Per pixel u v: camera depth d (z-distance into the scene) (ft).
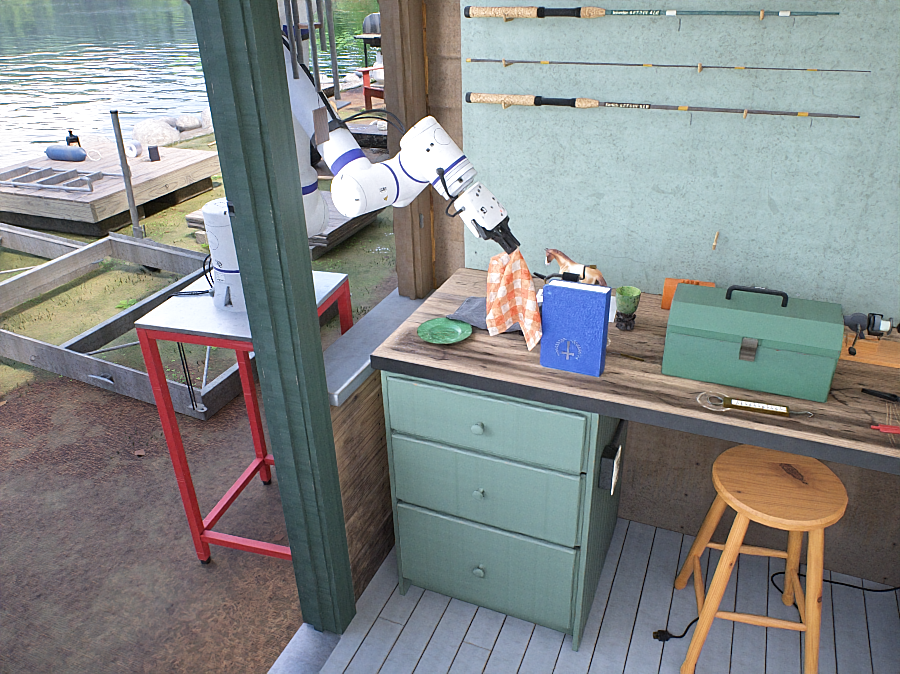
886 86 5.349
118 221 17.679
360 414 6.673
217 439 9.873
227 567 7.778
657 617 7.066
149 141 28.378
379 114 30.195
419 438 6.240
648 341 6.010
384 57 6.561
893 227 5.761
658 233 6.533
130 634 7.030
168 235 17.356
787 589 6.992
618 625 6.992
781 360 5.107
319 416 5.852
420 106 6.814
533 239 7.049
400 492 6.584
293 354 5.447
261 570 7.728
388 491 7.591
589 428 5.512
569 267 6.513
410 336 6.191
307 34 5.927
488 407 5.723
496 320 5.503
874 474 6.898
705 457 7.526
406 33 6.377
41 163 19.760
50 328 13.037
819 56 5.428
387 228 17.419
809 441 4.751
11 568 7.842
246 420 10.265
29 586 7.607
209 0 4.300
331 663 6.693
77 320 13.304
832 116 5.462
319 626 6.949
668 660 6.635
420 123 5.120
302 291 5.312
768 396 5.229
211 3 4.304
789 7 5.361
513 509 6.125
